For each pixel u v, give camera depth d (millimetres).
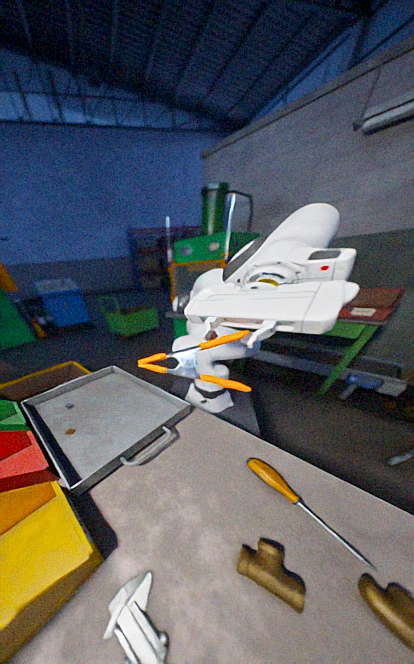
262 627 204
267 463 367
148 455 367
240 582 234
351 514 285
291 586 213
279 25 5103
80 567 214
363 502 298
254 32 5269
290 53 5675
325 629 200
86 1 4893
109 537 284
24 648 204
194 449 408
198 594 228
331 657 186
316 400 1543
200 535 277
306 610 211
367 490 936
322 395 1538
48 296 3438
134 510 313
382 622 194
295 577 234
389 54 969
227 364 2102
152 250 9616
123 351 2823
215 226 1552
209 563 251
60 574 250
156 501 322
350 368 1440
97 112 7231
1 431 387
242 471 357
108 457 391
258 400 1599
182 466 375
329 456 1108
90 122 7246
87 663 193
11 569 258
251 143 1477
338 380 1761
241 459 379
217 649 194
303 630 200
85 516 311
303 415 1409
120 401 556
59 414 526
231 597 224
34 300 3904
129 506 319
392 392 1239
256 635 200
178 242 1714
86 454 401
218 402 672
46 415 526
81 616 220
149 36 5515
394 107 971
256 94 6966
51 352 3027
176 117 7810
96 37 5636
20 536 291
